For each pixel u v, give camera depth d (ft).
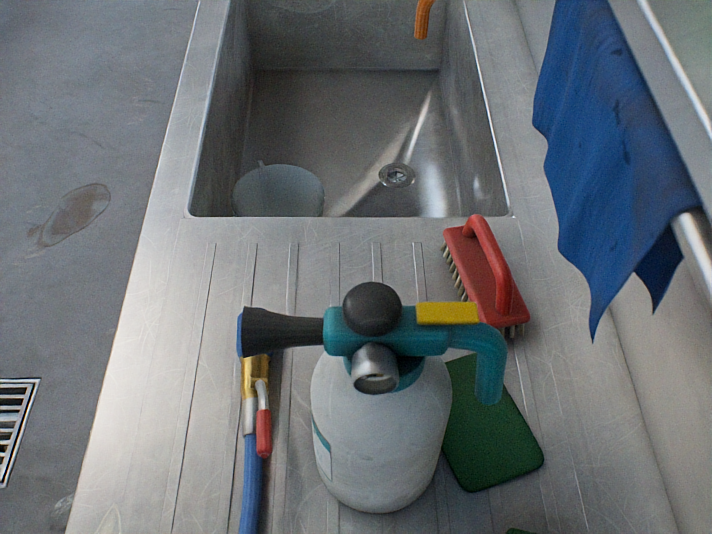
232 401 2.483
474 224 2.681
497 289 2.540
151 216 3.074
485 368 1.854
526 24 4.016
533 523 2.221
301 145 4.723
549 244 2.995
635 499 2.277
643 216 1.339
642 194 1.342
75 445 5.498
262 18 4.956
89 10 9.639
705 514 2.041
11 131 7.953
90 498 2.258
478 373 1.909
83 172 7.527
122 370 2.567
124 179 7.464
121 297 6.444
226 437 2.395
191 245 2.965
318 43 5.122
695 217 1.207
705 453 2.040
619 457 2.371
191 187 3.196
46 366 5.959
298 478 2.308
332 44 5.131
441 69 5.242
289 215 4.297
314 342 1.735
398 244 2.983
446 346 1.740
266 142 4.739
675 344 2.222
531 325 2.718
